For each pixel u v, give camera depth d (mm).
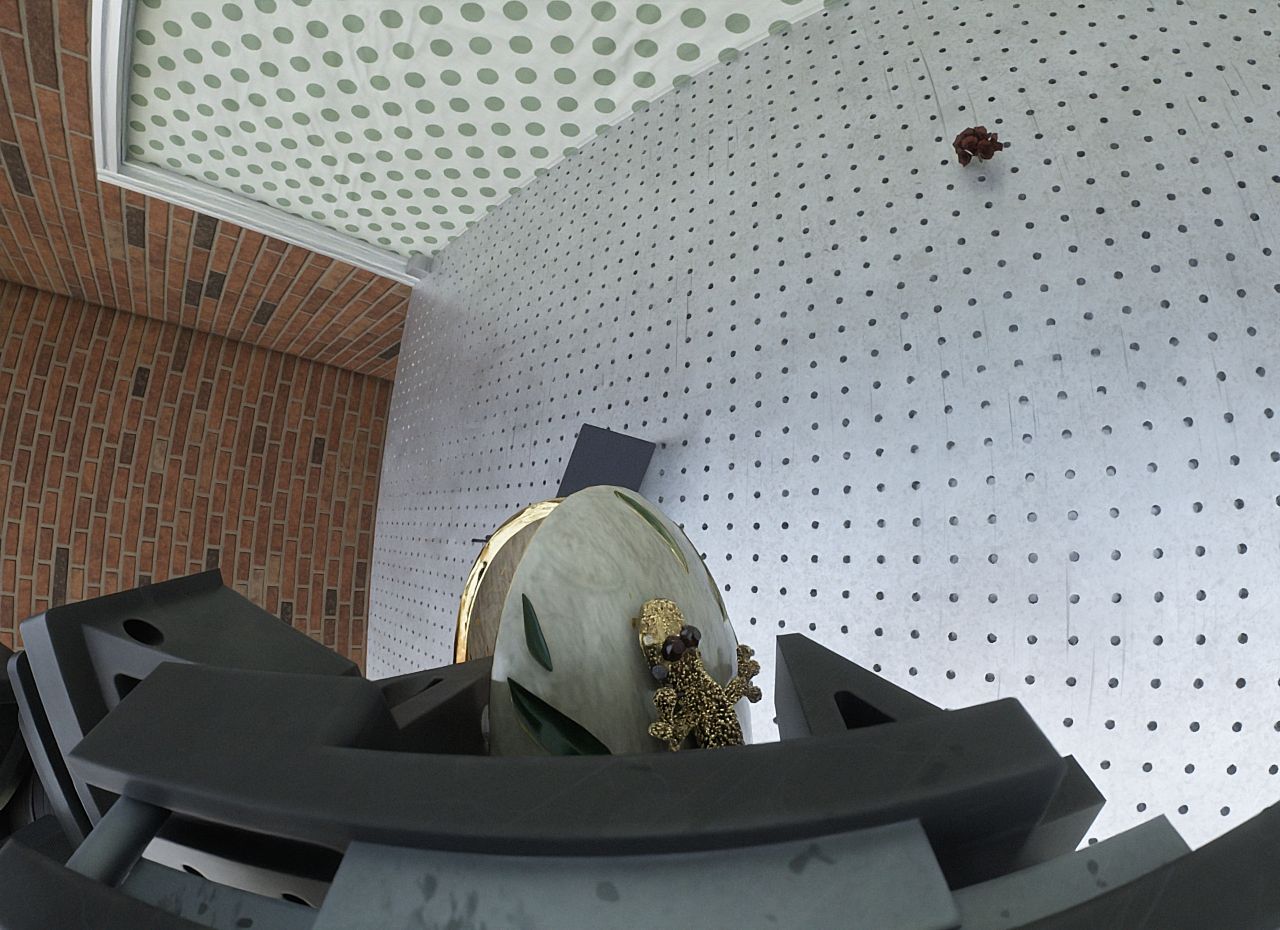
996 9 324
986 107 330
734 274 476
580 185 679
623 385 550
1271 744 163
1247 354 205
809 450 399
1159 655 219
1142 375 249
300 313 1537
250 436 1797
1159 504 234
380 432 2220
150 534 1480
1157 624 224
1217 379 217
